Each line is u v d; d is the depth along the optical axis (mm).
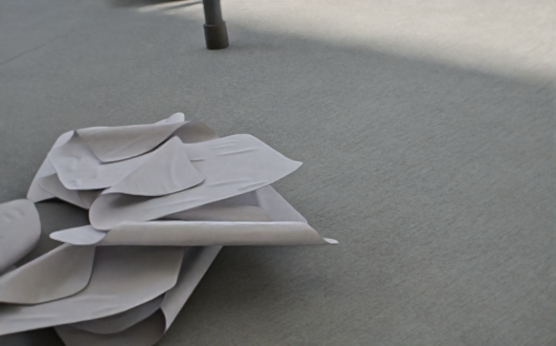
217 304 809
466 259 830
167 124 1018
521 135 1046
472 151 1023
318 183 993
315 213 936
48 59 1481
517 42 1322
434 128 1087
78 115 1245
